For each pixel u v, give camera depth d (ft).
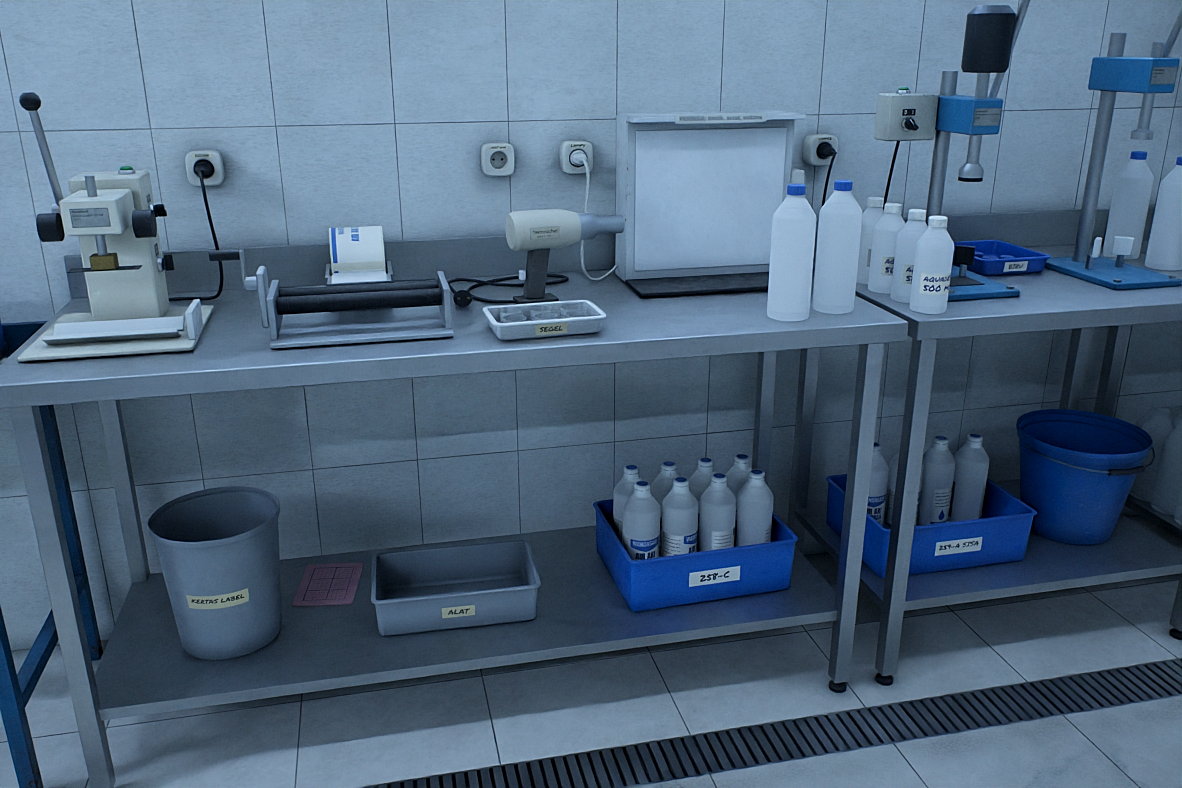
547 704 7.016
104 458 7.323
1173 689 7.147
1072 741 6.622
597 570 7.505
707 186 6.965
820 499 8.869
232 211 6.946
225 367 5.314
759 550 7.024
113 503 7.451
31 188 6.615
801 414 8.184
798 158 7.748
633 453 8.293
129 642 6.629
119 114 6.585
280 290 5.905
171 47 6.521
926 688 7.171
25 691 5.996
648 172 6.837
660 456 8.360
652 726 6.786
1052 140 8.188
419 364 5.513
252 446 7.543
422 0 6.765
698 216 7.024
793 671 7.371
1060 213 8.279
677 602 7.000
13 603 7.537
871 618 8.044
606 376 8.003
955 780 6.278
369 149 7.012
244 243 7.036
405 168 7.110
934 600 7.127
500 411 7.900
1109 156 8.358
